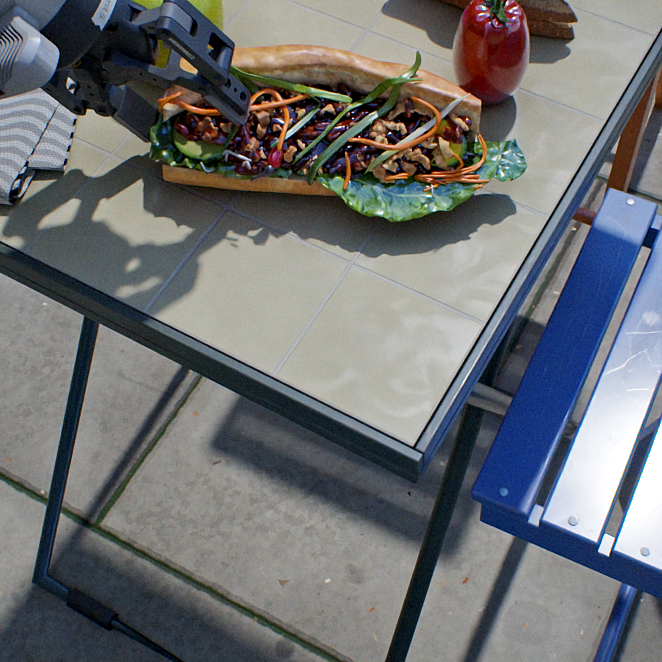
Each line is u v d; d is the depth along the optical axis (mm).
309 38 957
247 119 842
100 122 910
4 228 853
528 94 915
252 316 804
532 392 1074
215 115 836
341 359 782
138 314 806
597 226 1181
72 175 880
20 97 917
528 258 825
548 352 1098
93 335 1385
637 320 1116
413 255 829
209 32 763
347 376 774
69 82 929
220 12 909
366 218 849
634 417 1057
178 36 742
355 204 827
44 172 883
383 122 831
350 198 828
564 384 1078
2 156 877
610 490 1017
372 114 832
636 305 1125
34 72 689
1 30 708
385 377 773
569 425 1555
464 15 866
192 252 836
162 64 901
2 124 899
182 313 806
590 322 1116
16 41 693
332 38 957
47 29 725
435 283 815
